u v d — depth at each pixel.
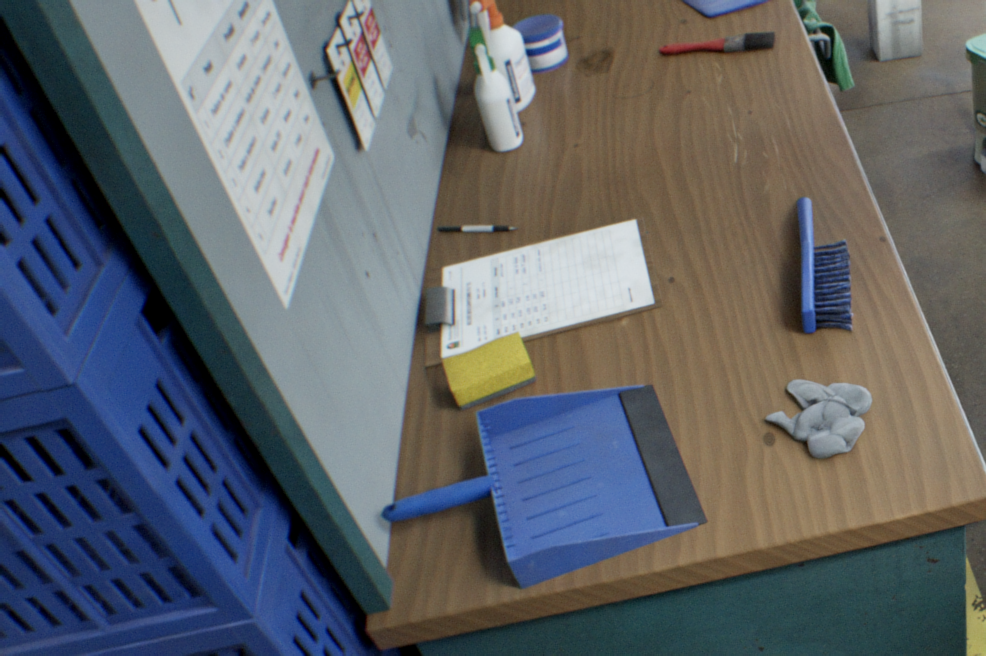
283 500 0.970
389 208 1.368
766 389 1.309
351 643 1.077
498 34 1.750
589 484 1.195
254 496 0.911
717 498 1.185
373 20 1.357
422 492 1.191
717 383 1.317
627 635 1.206
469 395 1.278
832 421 1.251
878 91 3.572
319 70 1.156
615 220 1.575
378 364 1.218
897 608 1.313
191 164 0.803
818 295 1.425
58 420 0.680
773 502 1.181
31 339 0.623
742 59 1.944
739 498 1.185
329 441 1.017
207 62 0.856
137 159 0.699
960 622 1.372
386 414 1.214
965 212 3.049
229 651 0.884
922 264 2.878
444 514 1.167
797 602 1.250
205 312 0.781
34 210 0.650
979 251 2.917
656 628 1.212
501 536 1.084
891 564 1.250
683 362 1.346
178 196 0.773
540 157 1.716
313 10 1.158
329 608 1.032
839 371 1.330
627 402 1.286
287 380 0.938
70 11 0.629
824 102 1.814
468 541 1.140
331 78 1.196
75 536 0.750
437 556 1.124
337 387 1.067
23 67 0.655
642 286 1.451
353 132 1.255
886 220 3.026
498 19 1.740
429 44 1.734
